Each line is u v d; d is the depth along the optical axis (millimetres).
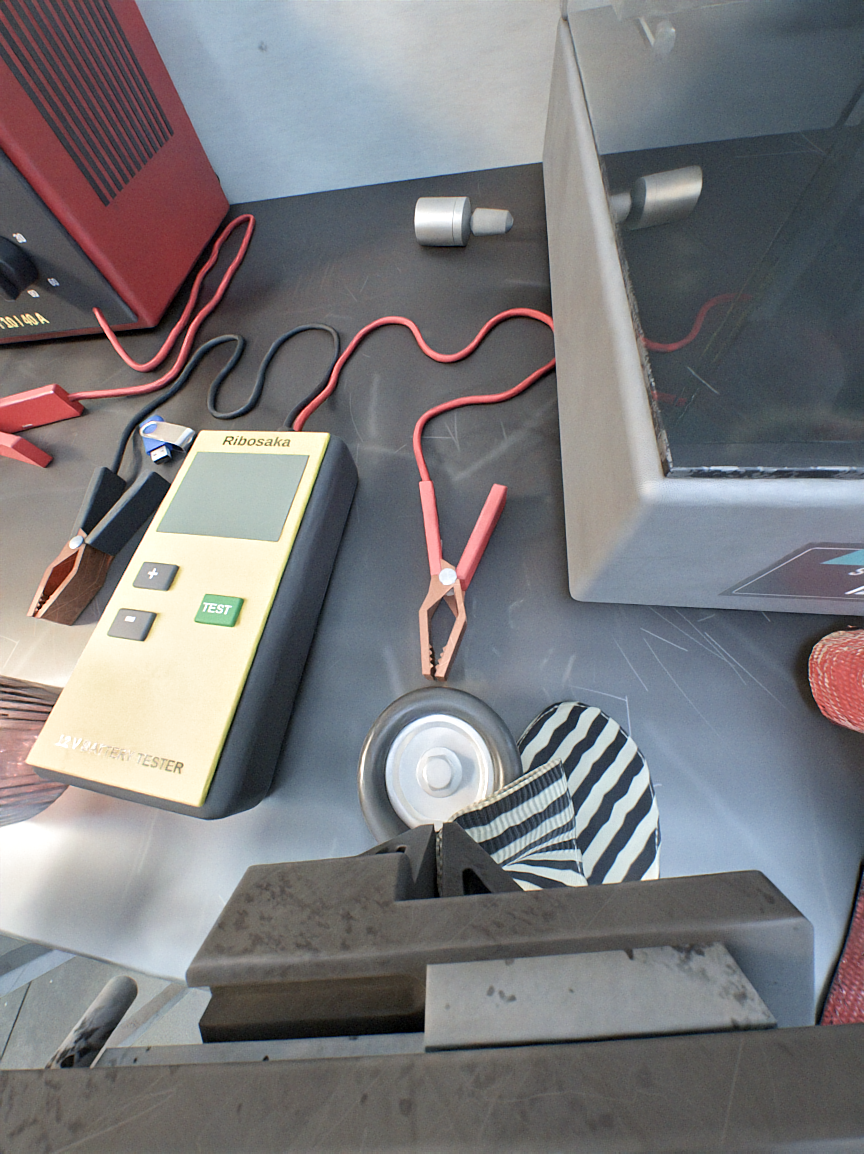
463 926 50
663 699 162
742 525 101
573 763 154
